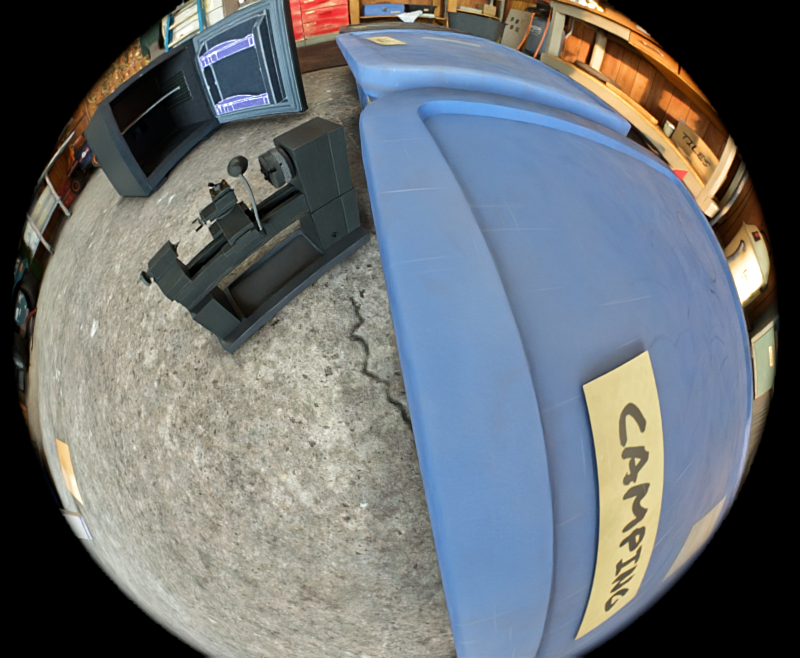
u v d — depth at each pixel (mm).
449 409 61
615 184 111
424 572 241
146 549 178
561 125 129
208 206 250
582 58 861
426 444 59
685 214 118
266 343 359
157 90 366
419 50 222
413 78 160
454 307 70
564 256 87
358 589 228
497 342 67
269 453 304
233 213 258
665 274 87
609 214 99
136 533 190
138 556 153
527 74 206
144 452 279
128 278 414
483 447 57
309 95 693
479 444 58
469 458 56
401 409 329
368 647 161
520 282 82
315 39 1431
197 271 274
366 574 240
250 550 241
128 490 236
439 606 211
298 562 242
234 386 335
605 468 57
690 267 92
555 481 59
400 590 228
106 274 428
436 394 62
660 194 120
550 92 164
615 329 76
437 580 234
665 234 100
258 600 195
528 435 58
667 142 454
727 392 57
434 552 255
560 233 91
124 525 186
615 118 173
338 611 205
